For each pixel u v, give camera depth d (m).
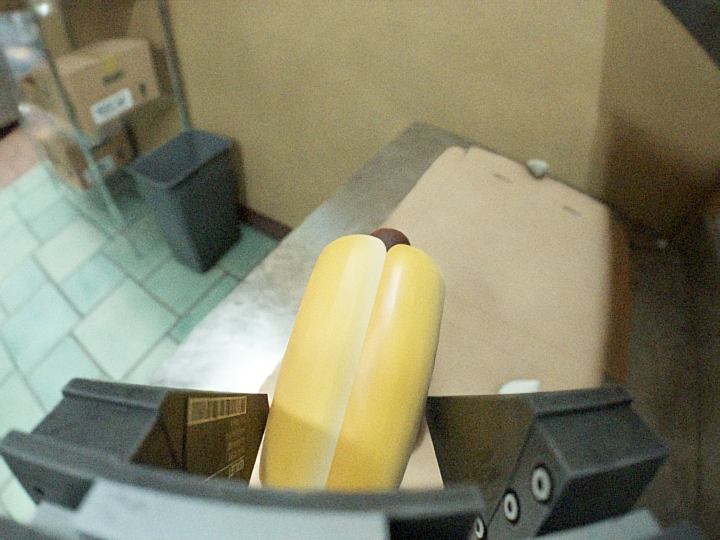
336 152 1.177
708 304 0.453
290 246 0.528
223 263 1.641
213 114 1.363
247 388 0.383
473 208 0.616
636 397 0.395
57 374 1.178
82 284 1.485
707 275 0.482
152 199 1.266
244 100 1.219
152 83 1.245
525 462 0.058
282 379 0.131
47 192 1.932
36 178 2.037
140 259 1.574
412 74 0.847
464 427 0.095
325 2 0.806
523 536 0.053
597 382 0.407
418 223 0.577
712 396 0.359
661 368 0.425
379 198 0.615
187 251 1.455
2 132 2.575
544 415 0.057
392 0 0.725
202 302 1.491
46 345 1.252
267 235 1.778
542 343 0.444
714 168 0.552
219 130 1.416
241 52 1.063
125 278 1.538
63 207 1.838
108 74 1.046
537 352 0.435
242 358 0.407
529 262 0.541
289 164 1.340
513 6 0.601
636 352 0.443
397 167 0.683
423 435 0.361
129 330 1.362
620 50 0.538
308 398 0.121
